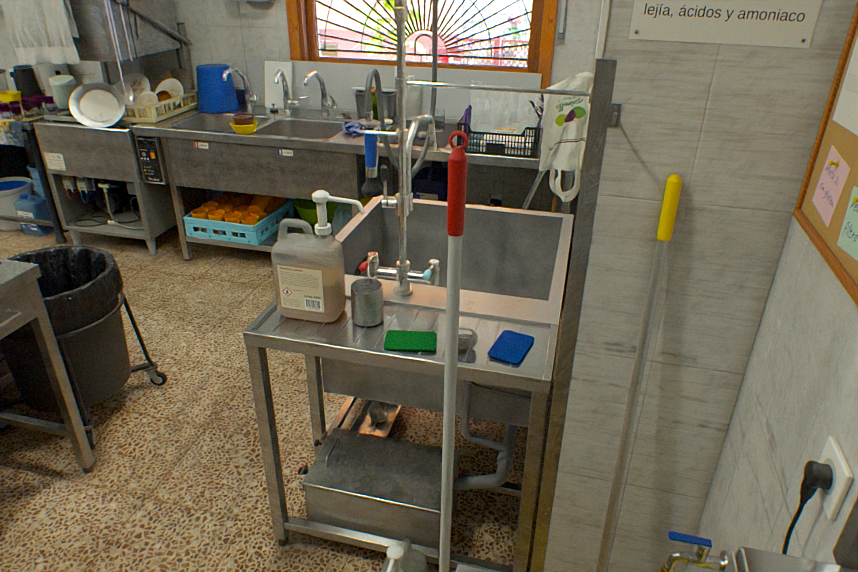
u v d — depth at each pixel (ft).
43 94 14.836
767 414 3.908
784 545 3.111
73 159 12.661
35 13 11.121
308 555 6.793
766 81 3.621
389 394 7.207
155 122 12.149
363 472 6.713
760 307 4.237
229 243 12.694
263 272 12.766
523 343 5.479
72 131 12.357
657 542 5.408
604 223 4.244
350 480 6.610
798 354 3.531
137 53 12.065
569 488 5.381
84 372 8.073
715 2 3.505
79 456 7.684
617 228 4.237
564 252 7.159
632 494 5.239
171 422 8.682
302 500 7.473
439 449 7.037
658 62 3.717
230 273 12.711
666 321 4.455
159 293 11.940
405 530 6.518
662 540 5.384
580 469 5.257
